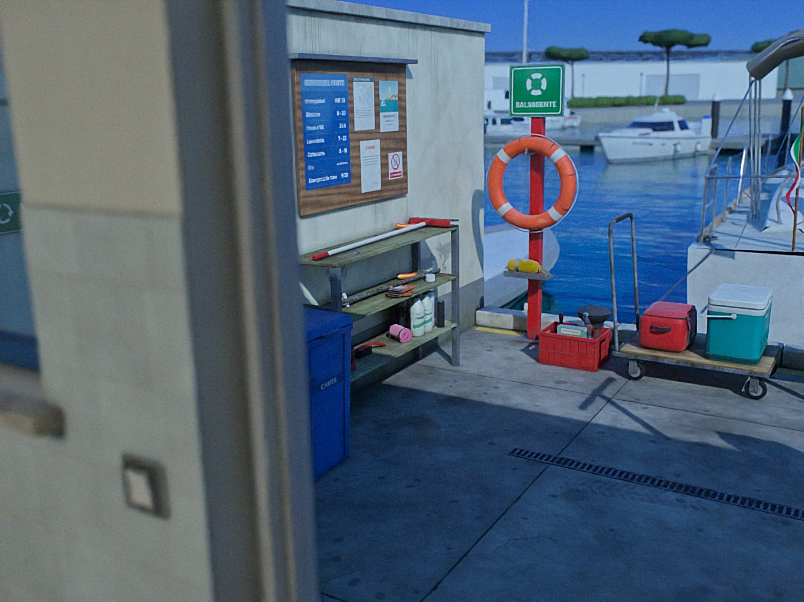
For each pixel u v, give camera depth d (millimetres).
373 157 4771
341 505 3559
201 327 1098
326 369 3748
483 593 2908
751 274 6458
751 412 4492
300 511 1271
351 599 2889
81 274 1173
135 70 1035
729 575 2985
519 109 5544
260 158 1120
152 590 1250
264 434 1193
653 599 2853
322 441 3808
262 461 1207
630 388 4896
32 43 1128
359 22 4558
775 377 5031
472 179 6004
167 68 1006
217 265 1112
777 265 6343
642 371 4986
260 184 1125
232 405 1169
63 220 1167
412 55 5085
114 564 1288
